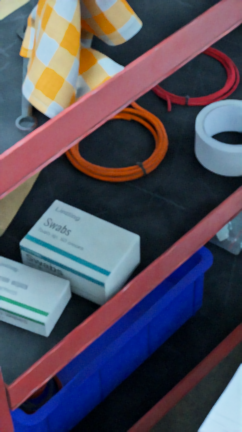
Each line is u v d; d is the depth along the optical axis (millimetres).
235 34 1535
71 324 1180
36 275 1191
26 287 1180
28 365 1142
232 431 927
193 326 1576
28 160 886
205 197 1309
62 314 1190
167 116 1414
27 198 1315
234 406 945
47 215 1227
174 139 1383
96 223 1217
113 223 1283
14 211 1298
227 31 1032
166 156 1361
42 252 1189
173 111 1421
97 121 937
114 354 1403
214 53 1496
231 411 941
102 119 946
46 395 1493
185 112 1419
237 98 1436
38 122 942
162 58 965
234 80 1459
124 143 1380
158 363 1532
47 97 907
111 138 1387
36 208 1303
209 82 1461
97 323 1154
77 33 905
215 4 1059
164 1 1065
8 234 1275
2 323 1182
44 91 906
